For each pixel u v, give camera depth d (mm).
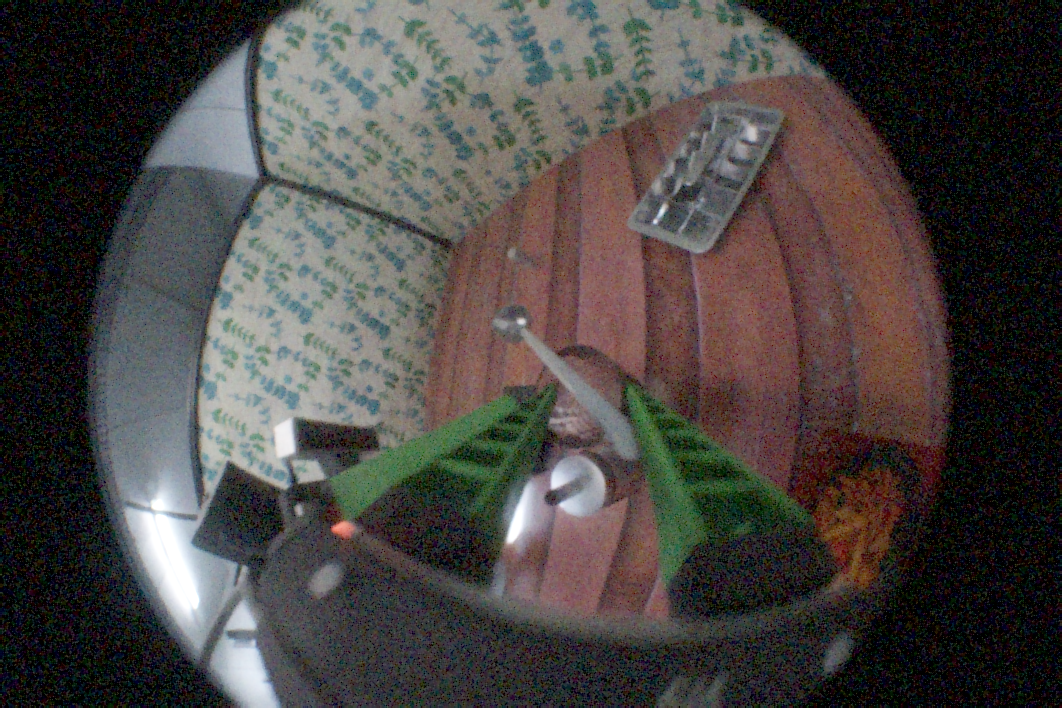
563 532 274
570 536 265
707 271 183
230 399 313
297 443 98
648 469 68
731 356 164
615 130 272
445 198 515
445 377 621
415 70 164
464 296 604
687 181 157
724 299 170
